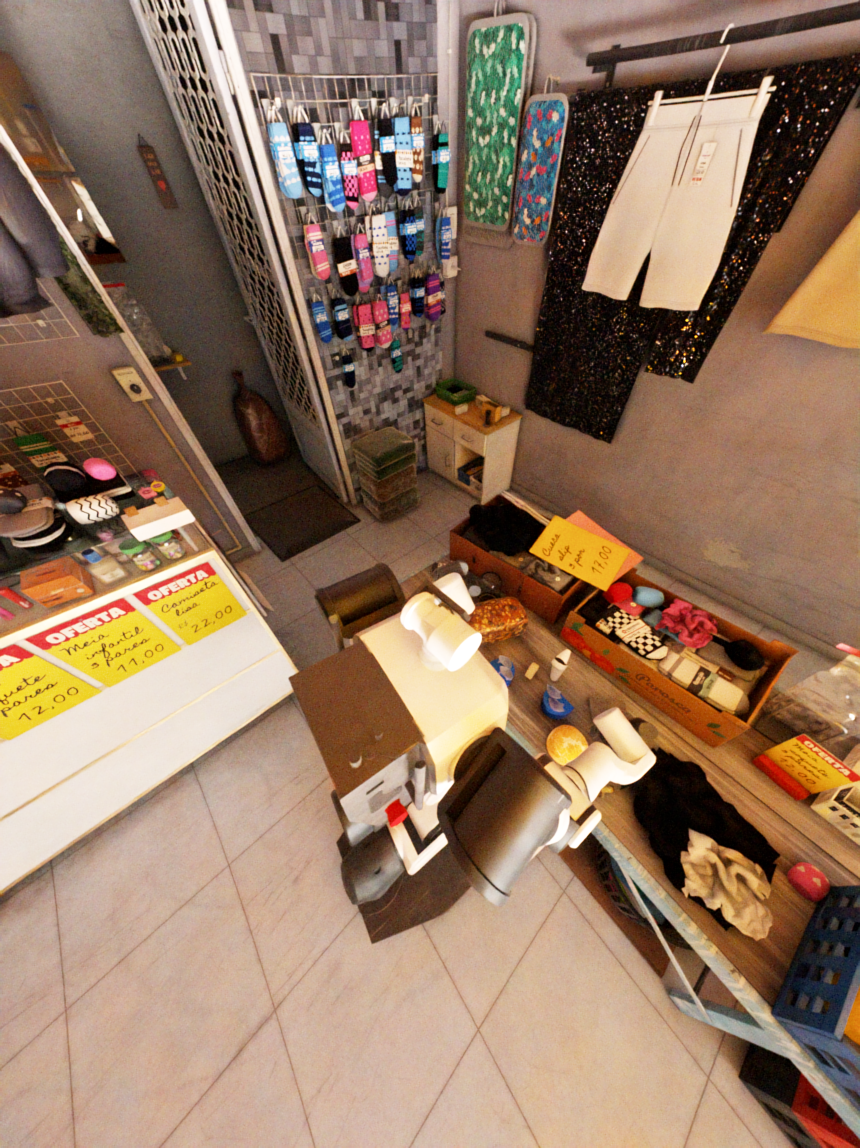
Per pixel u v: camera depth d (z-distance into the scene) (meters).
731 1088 1.231
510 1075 1.234
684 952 1.381
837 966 0.799
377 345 2.419
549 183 1.869
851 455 1.625
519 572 1.371
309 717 0.534
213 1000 1.345
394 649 0.612
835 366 1.542
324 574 2.518
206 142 1.937
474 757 0.543
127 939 1.447
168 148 2.409
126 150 2.329
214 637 1.392
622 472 2.308
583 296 1.971
